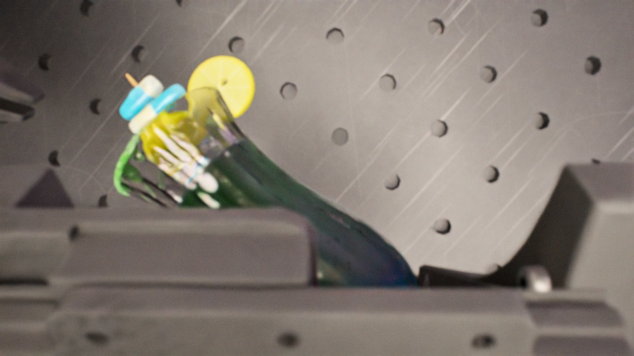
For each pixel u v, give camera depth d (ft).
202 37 1.217
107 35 1.228
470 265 1.235
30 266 0.219
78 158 1.260
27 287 0.207
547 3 1.169
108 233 0.206
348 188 1.233
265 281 0.182
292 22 1.203
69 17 1.229
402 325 0.165
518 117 1.197
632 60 1.171
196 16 1.213
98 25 1.227
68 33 1.232
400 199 1.229
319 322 0.166
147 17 1.219
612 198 0.211
